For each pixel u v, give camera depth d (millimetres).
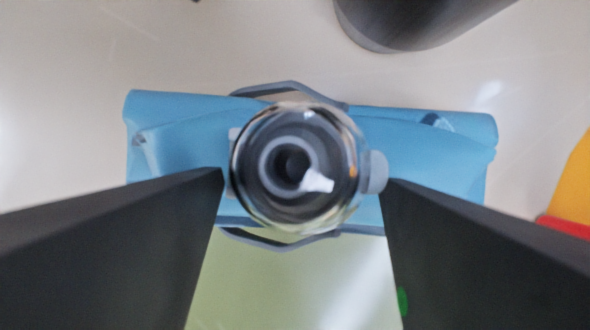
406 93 193
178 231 67
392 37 139
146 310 54
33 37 179
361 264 204
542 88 197
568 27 194
